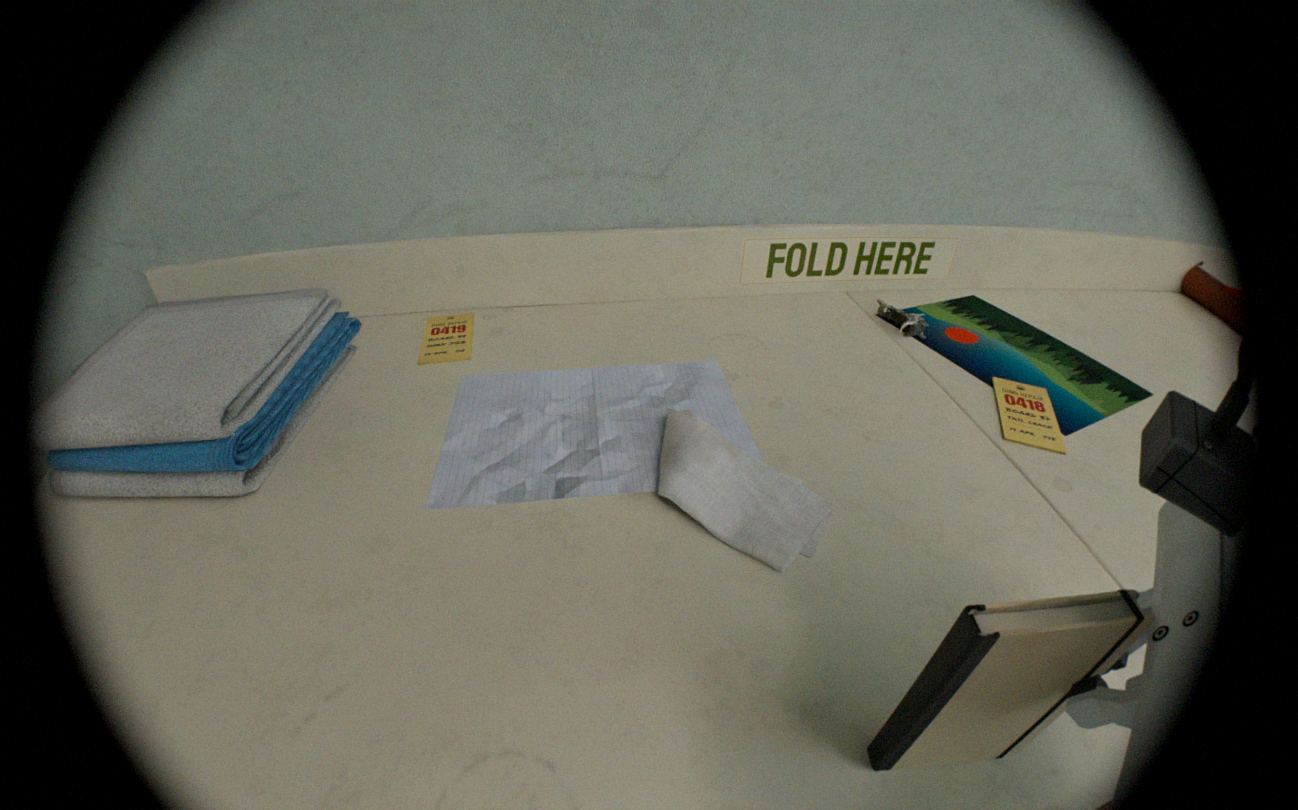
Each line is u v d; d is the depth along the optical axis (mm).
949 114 668
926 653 333
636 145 657
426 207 670
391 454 493
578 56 589
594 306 751
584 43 581
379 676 321
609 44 585
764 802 266
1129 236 785
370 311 724
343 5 521
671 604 367
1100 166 726
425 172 644
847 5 580
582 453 494
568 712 307
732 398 567
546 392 576
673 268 741
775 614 360
